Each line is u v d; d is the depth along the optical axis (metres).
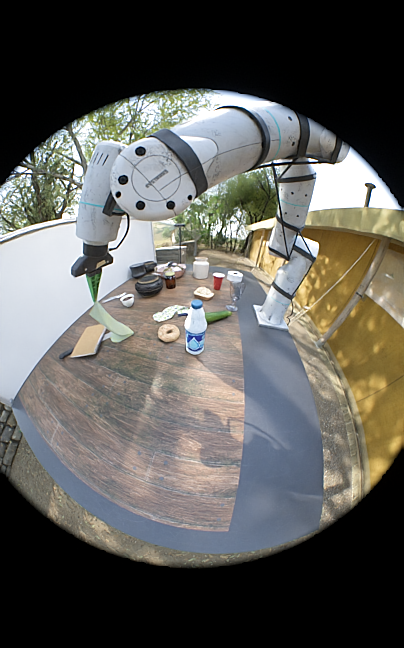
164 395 0.307
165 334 0.448
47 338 0.365
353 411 0.518
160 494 0.111
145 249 1.127
